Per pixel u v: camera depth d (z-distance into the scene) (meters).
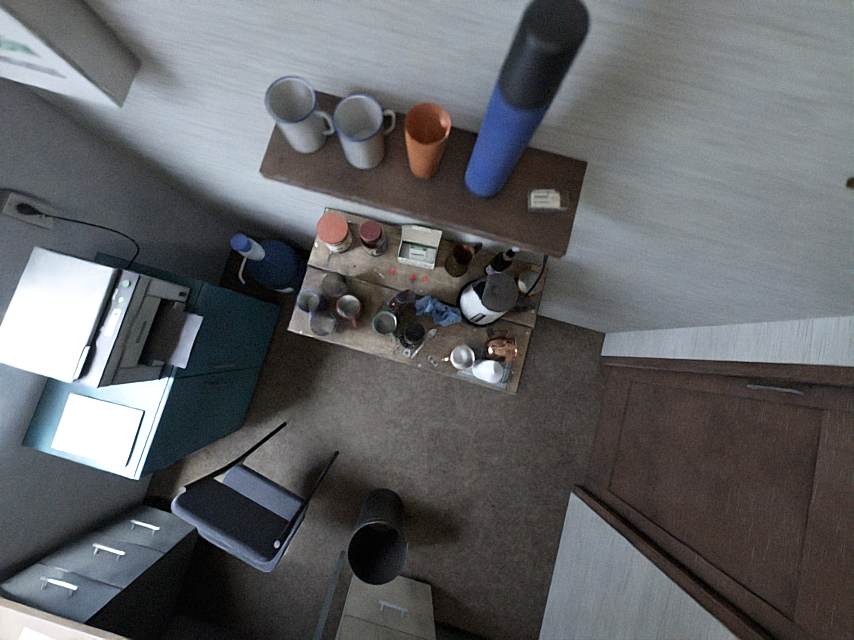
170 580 1.435
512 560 1.678
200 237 1.585
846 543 0.746
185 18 0.475
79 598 1.070
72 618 1.005
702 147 0.446
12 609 0.965
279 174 0.527
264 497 1.291
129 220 1.201
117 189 1.127
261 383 1.771
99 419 1.041
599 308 1.356
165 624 1.500
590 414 1.756
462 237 1.009
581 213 0.690
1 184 0.834
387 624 1.326
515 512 1.702
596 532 1.452
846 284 0.675
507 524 1.696
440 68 0.438
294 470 1.723
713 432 1.126
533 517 1.700
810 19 0.286
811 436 0.867
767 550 0.891
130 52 0.580
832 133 0.378
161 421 1.063
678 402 1.297
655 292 1.010
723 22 0.305
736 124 0.400
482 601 1.657
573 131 0.481
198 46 0.523
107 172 1.079
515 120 0.340
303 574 1.669
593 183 0.584
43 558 1.238
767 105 0.367
